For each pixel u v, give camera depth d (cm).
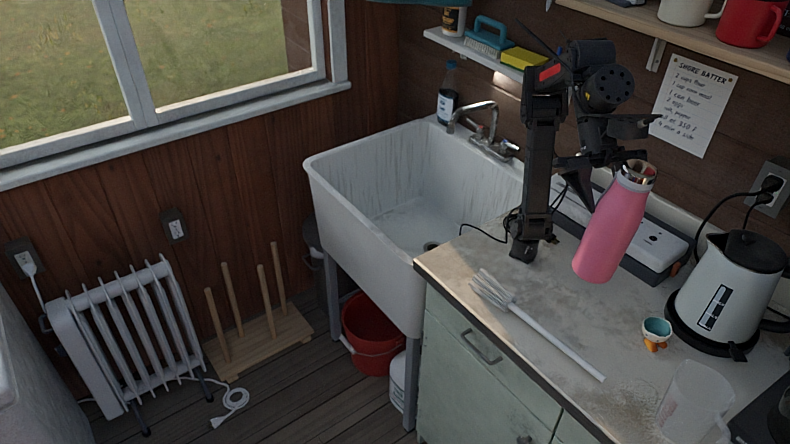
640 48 126.8
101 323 159.4
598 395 101.8
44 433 120.0
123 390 187.5
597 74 81.0
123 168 163.7
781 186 107.4
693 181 128.3
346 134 210.1
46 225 158.7
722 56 89.5
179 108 168.6
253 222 205.1
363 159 182.7
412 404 180.7
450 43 161.1
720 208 125.4
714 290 104.4
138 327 171.5
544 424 117.5
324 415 196.1
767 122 110.6
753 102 111.3
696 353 109.8
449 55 182.2
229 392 200.7
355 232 156.7
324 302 227.8
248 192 196.4
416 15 188.5
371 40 194.1
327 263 193.2
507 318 116.1
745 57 86.8
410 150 194.4
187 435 189.2
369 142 180.7
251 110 176.1
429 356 150.7
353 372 210.6
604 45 87.6
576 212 133.3
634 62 129.3
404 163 195.8
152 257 186.3
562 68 95.9
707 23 98.4
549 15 143.9
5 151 147.0
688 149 126.3
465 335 130.0
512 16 154.2
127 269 182.8
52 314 153.4
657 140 131.9
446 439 162.5
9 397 107.9
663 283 125.1
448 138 184.4
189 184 180.1
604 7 104.2
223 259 205.7
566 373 105.5
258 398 201.0
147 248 183.2
